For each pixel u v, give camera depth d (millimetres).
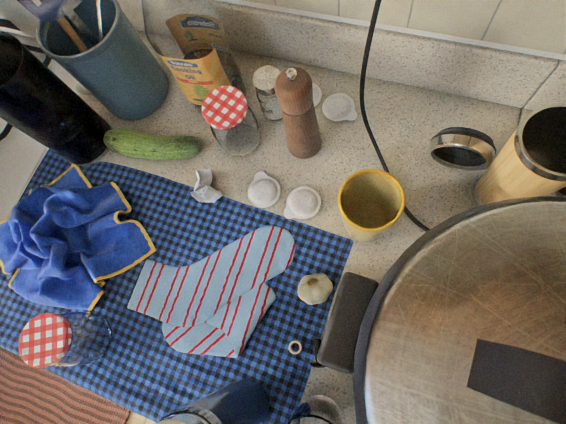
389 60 563
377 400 255
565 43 451
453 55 512
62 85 542
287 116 486
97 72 538
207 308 538
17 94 477
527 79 507
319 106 615
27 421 1441
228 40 652
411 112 588
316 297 488
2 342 573
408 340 257
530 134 435
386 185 472
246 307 528
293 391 495
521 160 386
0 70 532
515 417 227
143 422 1385
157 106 654
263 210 576
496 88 541
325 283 497
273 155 602
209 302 540
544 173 372
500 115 565
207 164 615
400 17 498
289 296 532
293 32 577
